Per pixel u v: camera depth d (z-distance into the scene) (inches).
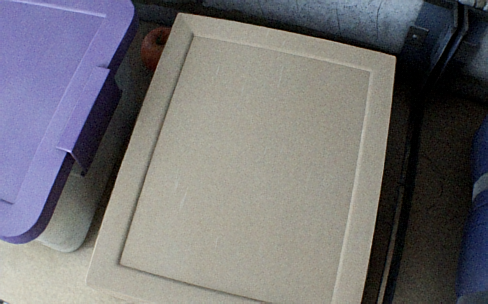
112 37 19.13
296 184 18.21
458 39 20.88
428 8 21.49
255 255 17.23
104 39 19.10
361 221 17.56
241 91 19.65
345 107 19.41
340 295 16.57
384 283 36.81
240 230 17.57
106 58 18.74
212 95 19.58
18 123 17.83
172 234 17.49
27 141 17.54
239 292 16.74
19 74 18.68
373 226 17.49
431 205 24.37
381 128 18.95
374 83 19.71
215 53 20.33
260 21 26.61
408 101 26.62
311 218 17.73
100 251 17.10
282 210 17.84
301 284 16.84
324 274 16.97
